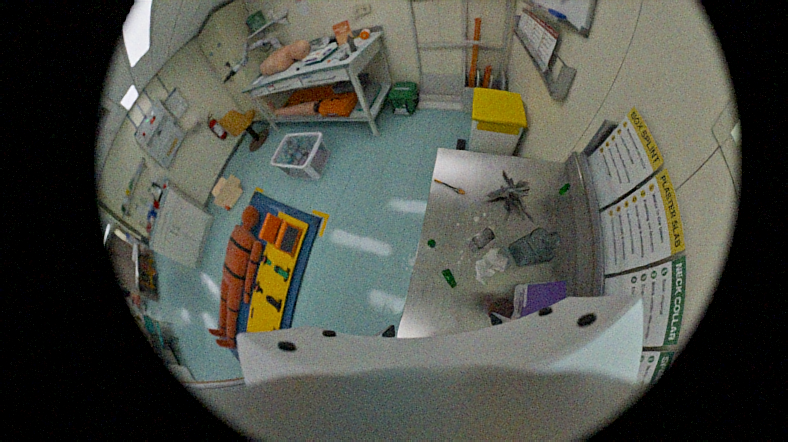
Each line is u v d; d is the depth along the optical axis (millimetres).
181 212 899
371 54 1435
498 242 440
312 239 1242
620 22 172
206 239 1263
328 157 1723
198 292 785
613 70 260
